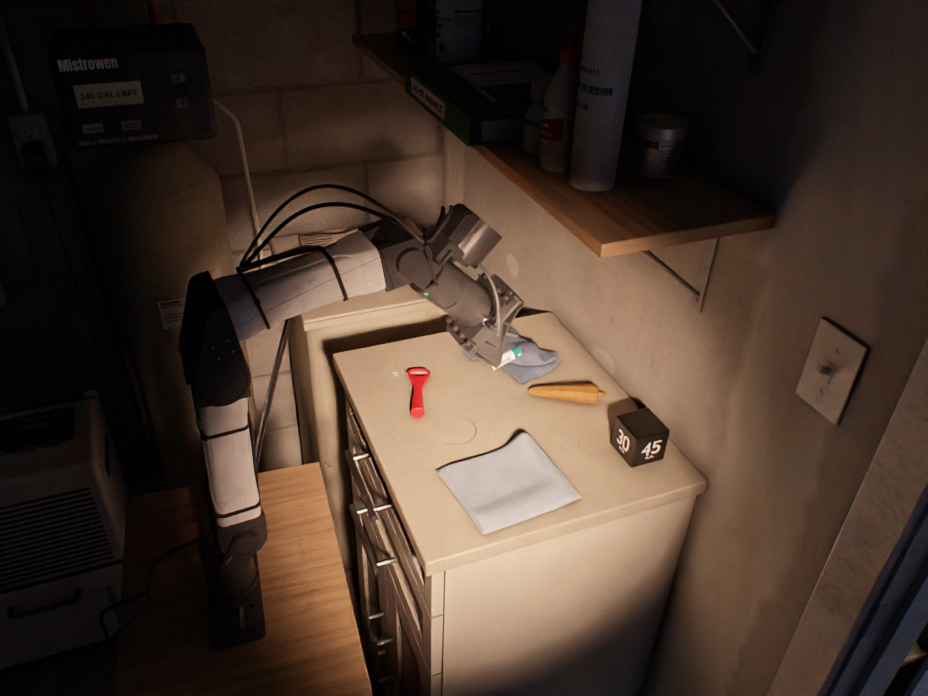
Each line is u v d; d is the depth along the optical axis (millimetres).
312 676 956
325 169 1916
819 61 835
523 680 1320
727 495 1135
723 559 1175
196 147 1772
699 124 1039
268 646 990
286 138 1838
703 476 1178
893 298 803
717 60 983
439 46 1370
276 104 1786
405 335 1754
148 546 1123
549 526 1085
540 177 1019
